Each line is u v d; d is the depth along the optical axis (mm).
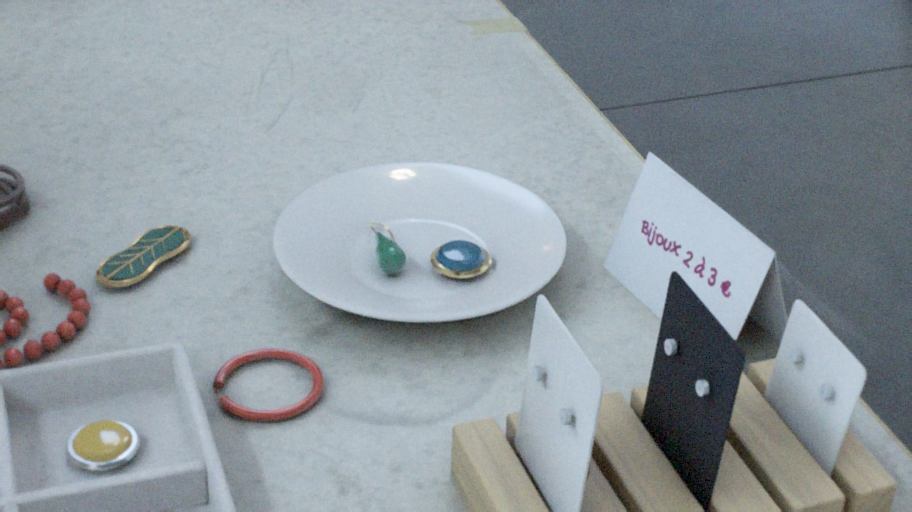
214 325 604
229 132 739
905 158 2262
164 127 741
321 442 546
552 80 796
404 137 739
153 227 664
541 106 771
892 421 1736
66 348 589
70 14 850
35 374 541
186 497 507
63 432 540
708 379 482
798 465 505
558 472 483
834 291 1958
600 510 485
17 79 781
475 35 840
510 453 507
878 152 2275
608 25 2634
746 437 517
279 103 766
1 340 584
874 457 547
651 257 621
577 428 465
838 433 502
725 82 2460
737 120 2349
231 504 486
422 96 776
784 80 2472
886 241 2064
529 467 506
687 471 502
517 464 502
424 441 548
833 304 1933
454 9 869
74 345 591
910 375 1810
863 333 1881
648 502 488
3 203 649
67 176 699
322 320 609
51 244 651
